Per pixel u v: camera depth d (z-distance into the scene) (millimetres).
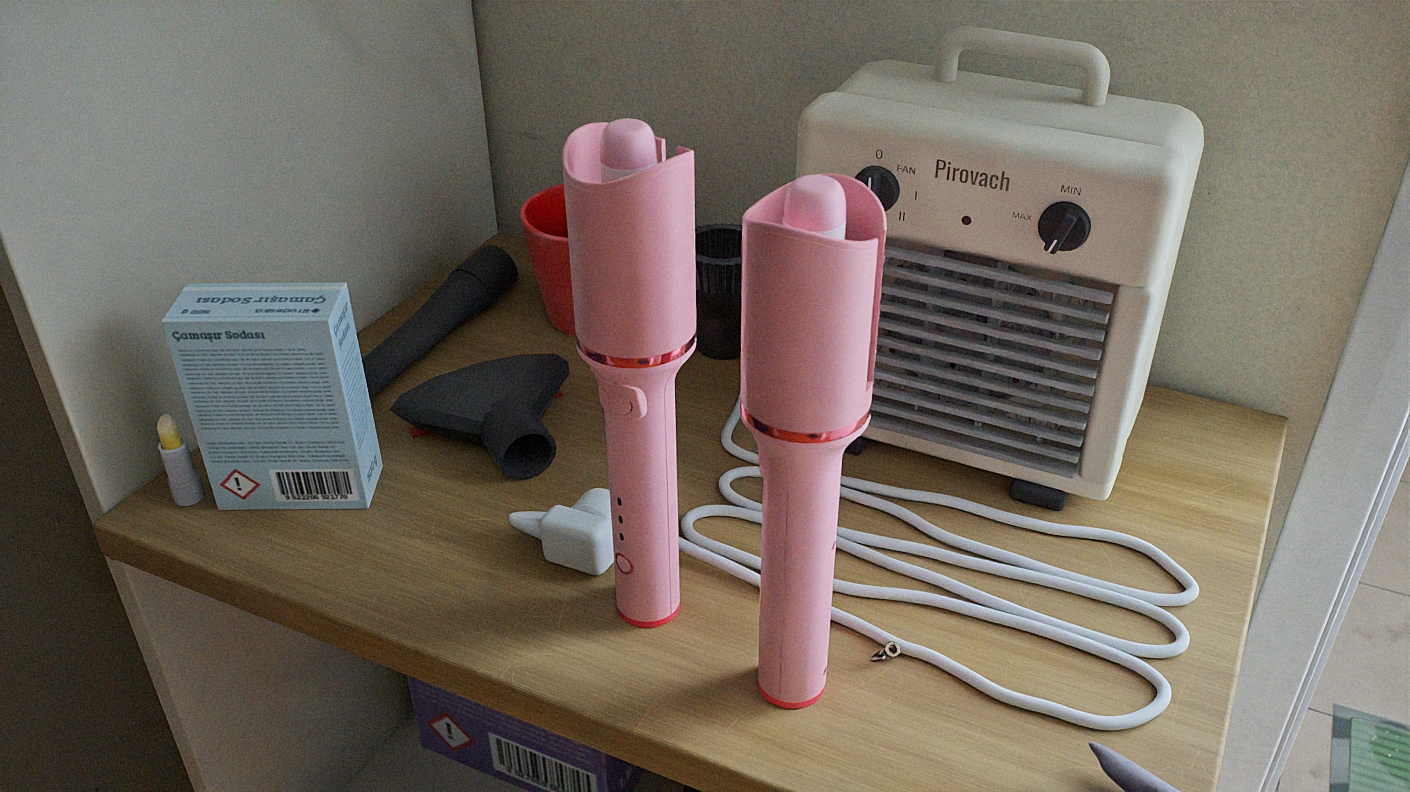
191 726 935
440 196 1045
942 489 828
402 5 941
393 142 973
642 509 669
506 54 1042
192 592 899
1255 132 816
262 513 806
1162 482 835
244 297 748
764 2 917
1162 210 678
